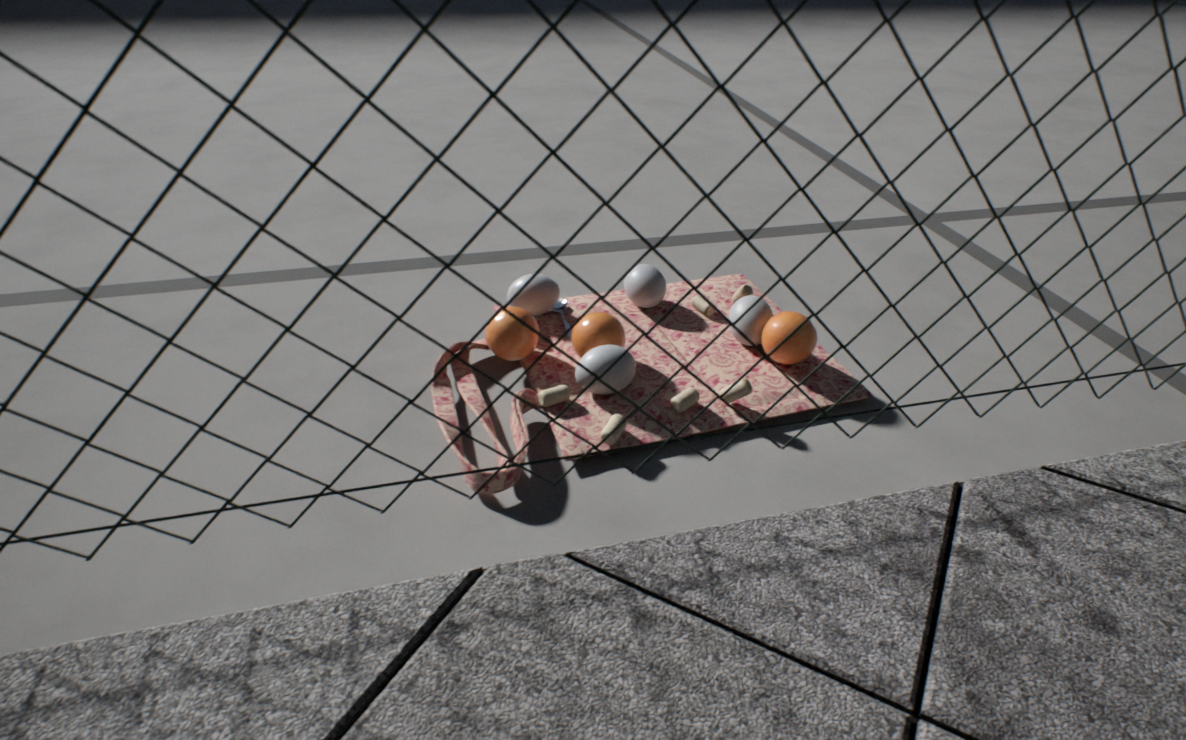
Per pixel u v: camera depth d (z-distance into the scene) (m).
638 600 0.688
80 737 0.568
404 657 0.638
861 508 0.797
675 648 0.647
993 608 0.692
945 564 0.748
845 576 0.720
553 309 1.107
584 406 0.914
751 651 0.647
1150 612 0.694
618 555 0.734
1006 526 0.780
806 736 0.585
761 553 0.741
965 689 0.622
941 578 0.733
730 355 1.019
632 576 0.713
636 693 0.611
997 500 0.812
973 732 0.593
